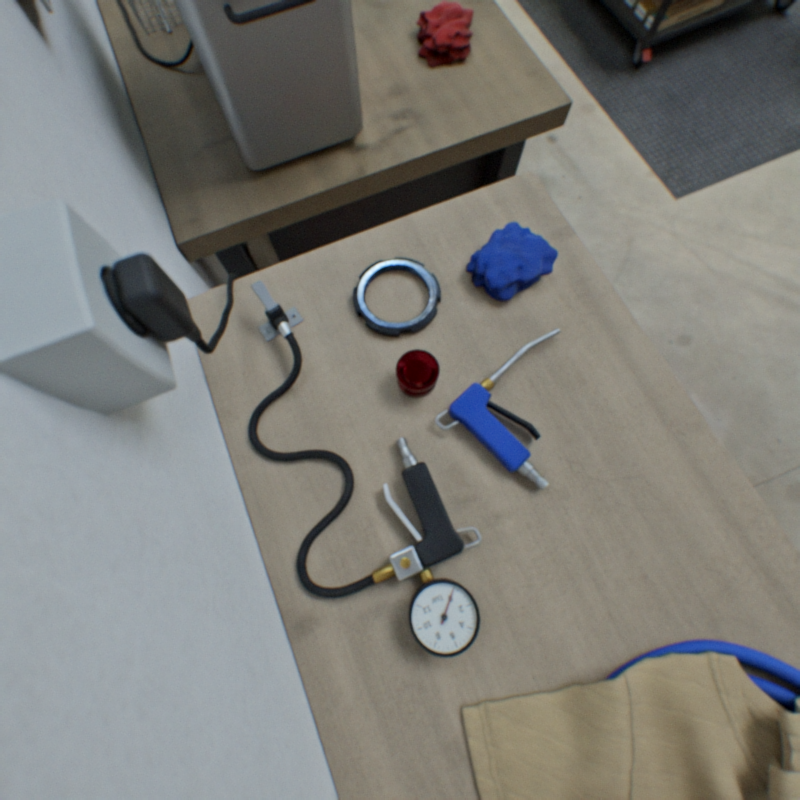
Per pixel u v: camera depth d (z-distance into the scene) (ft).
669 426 1.468
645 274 5.110
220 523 1.166
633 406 1.493
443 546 1.304
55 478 0.634
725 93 5.958
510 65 2.219
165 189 2.024
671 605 1.294
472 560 1.351
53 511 0.604
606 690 1.143
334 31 1.596
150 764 0.592
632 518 1.377
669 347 4.807
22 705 0.459
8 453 0.570
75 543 0.620
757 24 6.339
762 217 5.316
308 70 1.678
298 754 1.045
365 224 2.678
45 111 1.151
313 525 1.397
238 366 1.582
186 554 0.917
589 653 1.260
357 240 1.743
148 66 2.290
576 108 5.973
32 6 1.408
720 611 1.286
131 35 2.368
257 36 1.512
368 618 1.306
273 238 2.468
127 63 2.300
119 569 0.689
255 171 2.043
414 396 1.510
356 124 1.973
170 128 2.146
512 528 1.378
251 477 1.452
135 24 2.395
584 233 5.316
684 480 1.409
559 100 2.133
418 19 2.253
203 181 2.033
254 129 1.798
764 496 4.275
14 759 0.432
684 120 5.830
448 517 1.339
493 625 1.291
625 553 1.344
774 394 4.602
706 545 1.345
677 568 1.326
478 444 1.467
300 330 1.621
